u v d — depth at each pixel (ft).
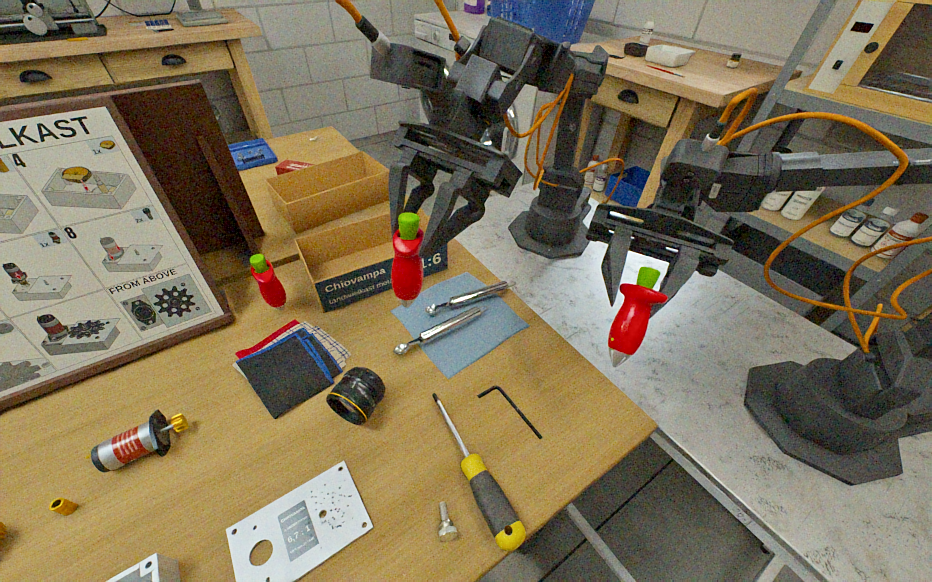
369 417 1.545
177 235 1.721
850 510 1.687
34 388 1.613
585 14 5.710
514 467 1.462
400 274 1.257
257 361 1.726
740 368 2.226
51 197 1.463
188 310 1.854
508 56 1.124
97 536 1.284
